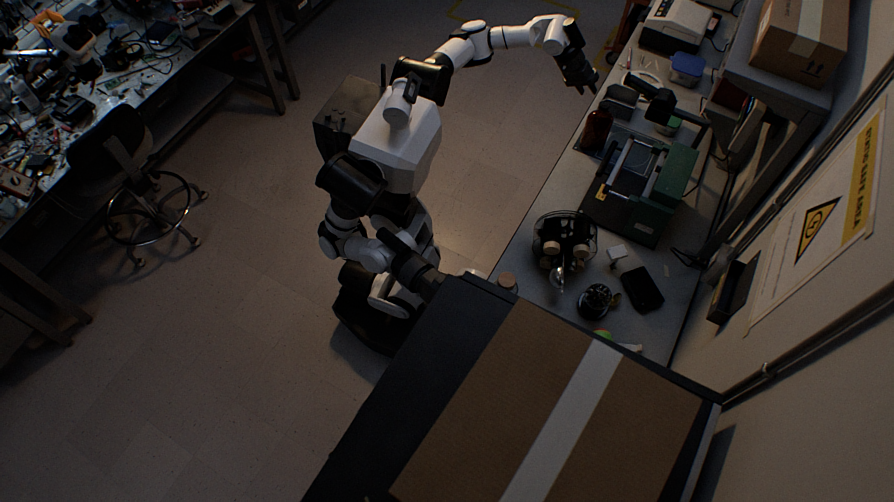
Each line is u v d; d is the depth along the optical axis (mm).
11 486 2192
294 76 3244
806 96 1093
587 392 727
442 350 931
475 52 1657
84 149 2032
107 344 2558
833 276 753
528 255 1738
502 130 3222
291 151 3175
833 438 556
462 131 3224
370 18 3816
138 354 2530
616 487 662
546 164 3080
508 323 783
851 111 919
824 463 548
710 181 1879
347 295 2468
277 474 2241
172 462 2266
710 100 1778
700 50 2247
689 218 1799
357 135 1356
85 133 2020
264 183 3055
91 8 2510
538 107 3316
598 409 715
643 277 1643
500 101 3348
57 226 2694
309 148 3183
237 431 2337
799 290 861
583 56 1620
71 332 2593
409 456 840
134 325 2611
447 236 2844
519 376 742
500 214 2909
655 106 1709
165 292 2705
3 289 2502
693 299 1674
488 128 3232
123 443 2307
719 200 1835
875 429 487
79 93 2333
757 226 1260
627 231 1731
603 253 1736
